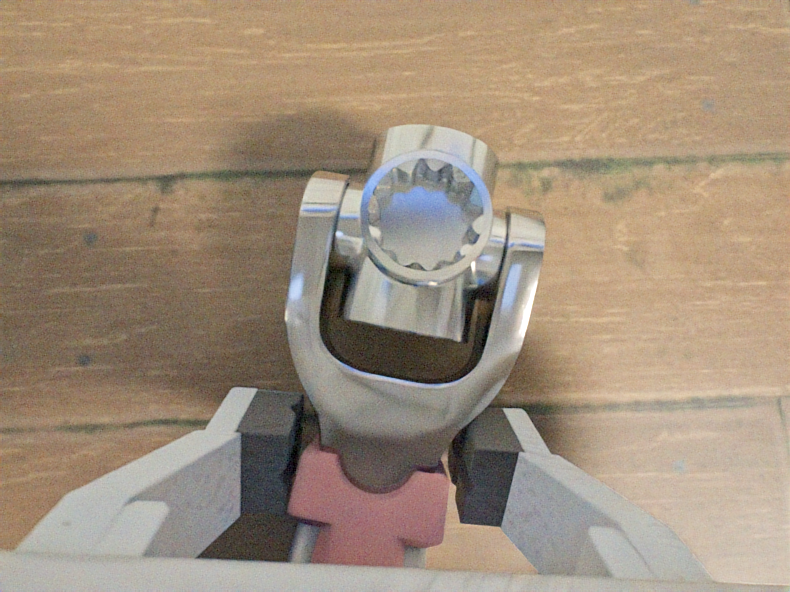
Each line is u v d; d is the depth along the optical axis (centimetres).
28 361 10.6
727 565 10.1
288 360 10.6
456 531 10.2
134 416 10.4
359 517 7.4
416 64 11.5
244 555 10.1
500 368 8.0
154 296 10.8
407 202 7.4
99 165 11.1
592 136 11.3
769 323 10.8
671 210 11.1
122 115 11.3
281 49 11.5
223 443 6.8
